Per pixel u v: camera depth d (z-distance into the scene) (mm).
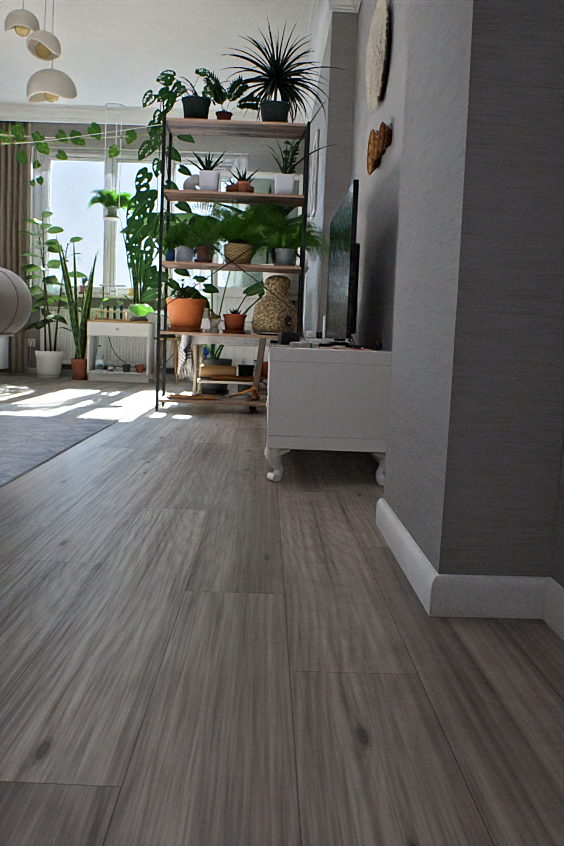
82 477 2436
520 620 1310
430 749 877
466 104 1240
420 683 1051
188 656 1111
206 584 1440
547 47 1221
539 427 1296
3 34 5348
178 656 1109
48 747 845
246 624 1247
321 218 4839
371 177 3620
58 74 4402
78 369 7195
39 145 4635
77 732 881
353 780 808
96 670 1049
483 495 1308
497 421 1293
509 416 1293
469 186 1246
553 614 1270
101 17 5020
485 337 1276
